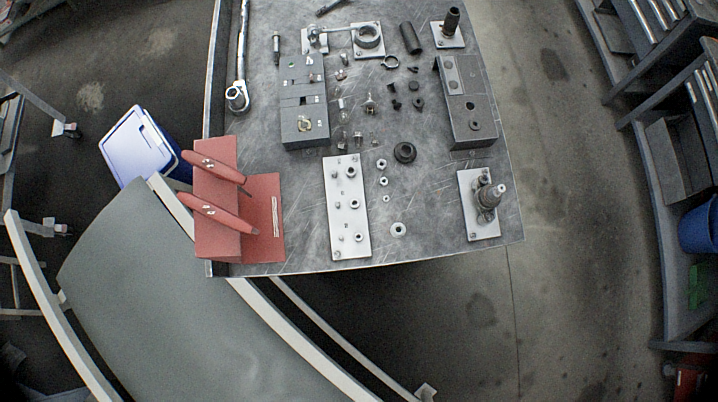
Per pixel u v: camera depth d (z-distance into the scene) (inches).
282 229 24.30
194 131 64.76
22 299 53.20
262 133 26.41
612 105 66.24
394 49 28.43
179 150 60.82
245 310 32.59
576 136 64.08
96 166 62.87
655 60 47.40
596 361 50.92
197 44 70.68
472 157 25.69
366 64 28.02
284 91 25.55
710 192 53.52
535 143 63.66
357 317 55.28
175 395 28.59
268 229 24.30
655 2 42.49
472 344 53.52
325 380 30.76
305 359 31.56
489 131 24.25
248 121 26.70
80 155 63.64
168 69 69.05
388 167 25.60
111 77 69.13
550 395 49.64
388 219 24.55
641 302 53.70
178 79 68.22
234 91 25.48
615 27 64.56
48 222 52.70
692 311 45.74
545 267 56.97
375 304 55.89
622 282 55.28
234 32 29.20
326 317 55.28
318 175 25.47
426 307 55.62
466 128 24.31
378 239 24.16
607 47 62.78
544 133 64.24
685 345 39.07
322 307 55.77
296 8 29.81
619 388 48.44
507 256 57.92
